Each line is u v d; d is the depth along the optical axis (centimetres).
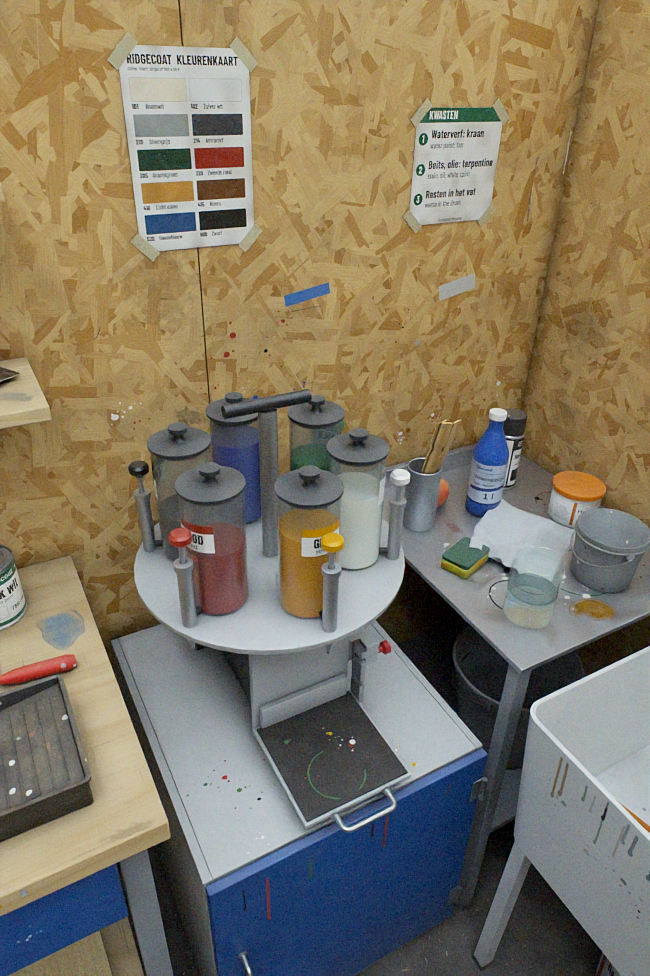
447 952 159.7
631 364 148.9
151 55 103.4
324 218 129.7
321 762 121.5
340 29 114.8
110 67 101.9
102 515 137.6
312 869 117.6
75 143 104.4
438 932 163.3
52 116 101.3
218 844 112.5
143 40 102.2
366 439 116.1
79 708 105.6
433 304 152.0
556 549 149.8
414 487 148.9
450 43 125.1
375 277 141.4
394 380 157.1
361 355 149.3
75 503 133.4
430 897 149.0
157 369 128.2
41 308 113.4
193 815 116.7
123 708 105.8
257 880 110.5
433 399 165.9
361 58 118.8
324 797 115.7
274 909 117.9
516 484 172.9
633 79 133.0
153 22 101.7
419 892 144.7
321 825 115.9
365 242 136.4
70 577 132.0
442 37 123.9
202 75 108.0
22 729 98.2
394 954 159.1
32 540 132.8
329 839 115.4
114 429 129.9
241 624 110.0
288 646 106.2
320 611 110.6
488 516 158.2
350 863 123.2
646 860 95.7
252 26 108.3
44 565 135.0
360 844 121.6
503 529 155.8
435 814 130.3
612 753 136.5
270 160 119.7
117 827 89.5
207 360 132.3
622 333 149.0
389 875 133.6
